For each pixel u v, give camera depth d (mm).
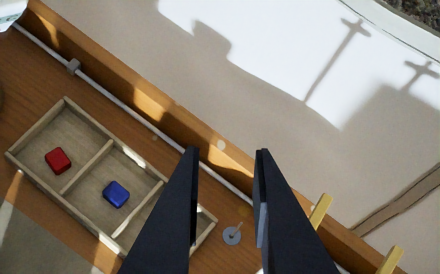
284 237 196
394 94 572
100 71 655
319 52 595
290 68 643
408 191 668
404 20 490
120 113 674
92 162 627
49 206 626
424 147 608
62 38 651
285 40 608
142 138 668
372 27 515
